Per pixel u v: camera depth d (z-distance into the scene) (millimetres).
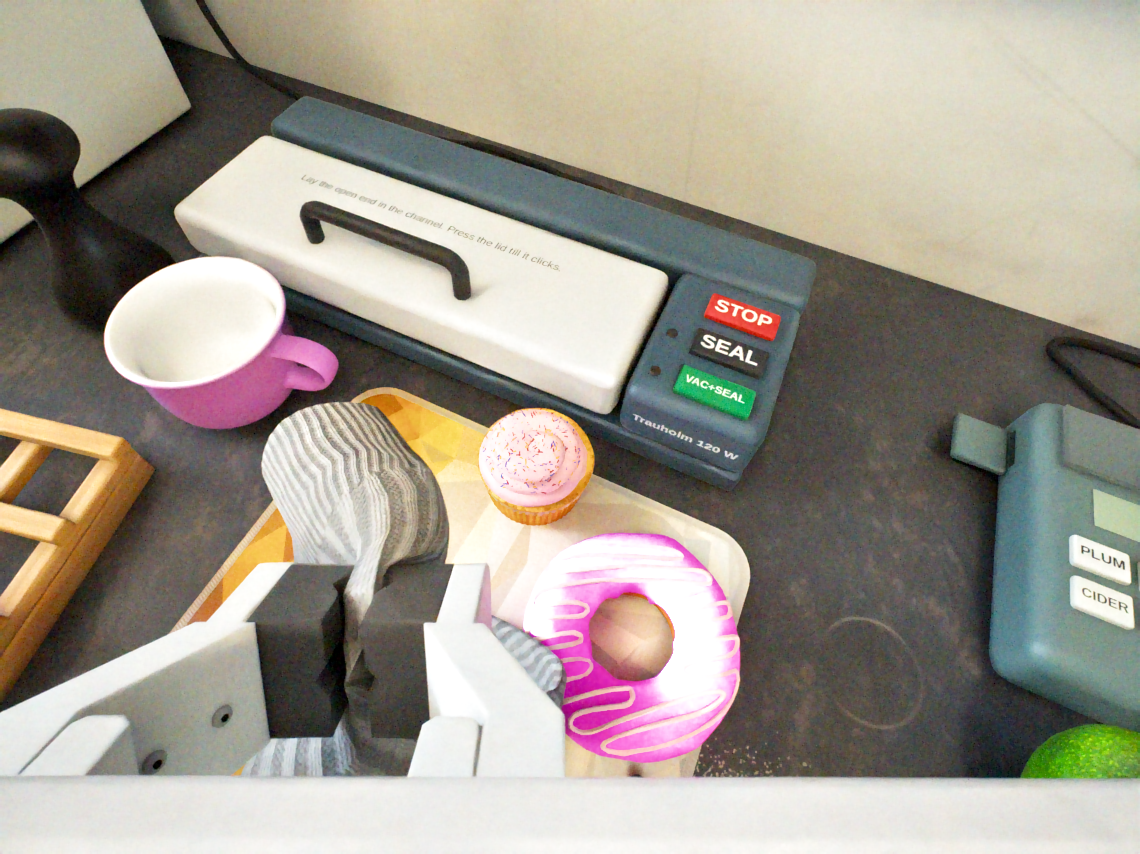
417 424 379
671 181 506
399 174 415
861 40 371
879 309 447
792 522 354
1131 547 305
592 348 336
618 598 325
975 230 430
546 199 397
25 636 294
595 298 356
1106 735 240
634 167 511
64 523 301
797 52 391
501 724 60
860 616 326
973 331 439
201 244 402
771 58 400
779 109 424
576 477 320
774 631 320
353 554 96
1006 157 386
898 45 365
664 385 324
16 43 408
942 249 451
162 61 502
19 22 405
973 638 321
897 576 338
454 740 58
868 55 375
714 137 460
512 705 62
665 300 398
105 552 331
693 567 304
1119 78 333
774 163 456
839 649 316
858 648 317
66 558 308
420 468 111
